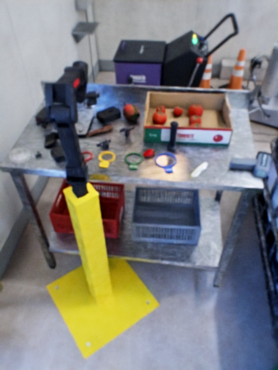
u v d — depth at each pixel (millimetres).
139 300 1854
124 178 1320
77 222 1296
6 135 1900
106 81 3791
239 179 1290
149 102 1652
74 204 1194
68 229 1911
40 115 1590
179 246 1867
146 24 3514
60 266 2034
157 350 1675
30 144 1476
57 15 2519
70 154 1078
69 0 2754
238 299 1864
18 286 1943
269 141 2918
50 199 2448
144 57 2402
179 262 1792
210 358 1644
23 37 2005
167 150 1430
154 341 1706
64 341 1713
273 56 2709
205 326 1758
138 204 2088
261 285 1924
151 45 2560
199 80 2418
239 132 1517
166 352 1667
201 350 1671
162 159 1387
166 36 3578
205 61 2310
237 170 1328
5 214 1966
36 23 2167
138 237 1861
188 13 3379
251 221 2268
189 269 2005
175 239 1847
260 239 2134
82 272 1988
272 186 2011
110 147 1452
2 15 1751
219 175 1309
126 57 2407
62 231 1932
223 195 2450
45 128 1566
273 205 1961
